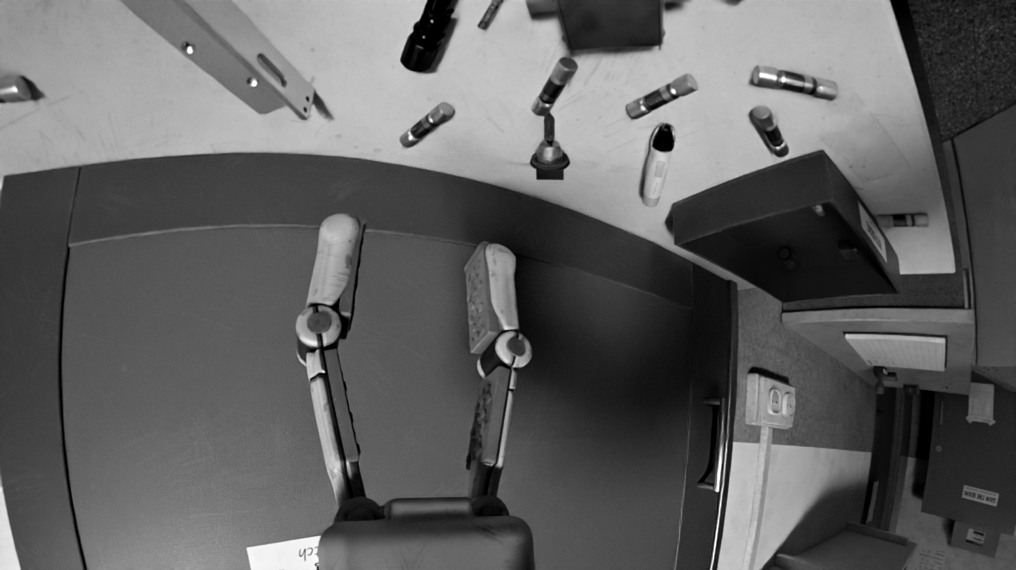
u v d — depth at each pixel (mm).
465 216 301
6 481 156
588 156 254
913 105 94
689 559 578
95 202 143
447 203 289
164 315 208
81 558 205
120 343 194
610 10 89
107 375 195
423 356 322
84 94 78
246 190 206
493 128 220
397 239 283
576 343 395
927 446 1751
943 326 389
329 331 88
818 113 137
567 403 407
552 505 427
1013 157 347
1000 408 1100
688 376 495
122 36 60
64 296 156
